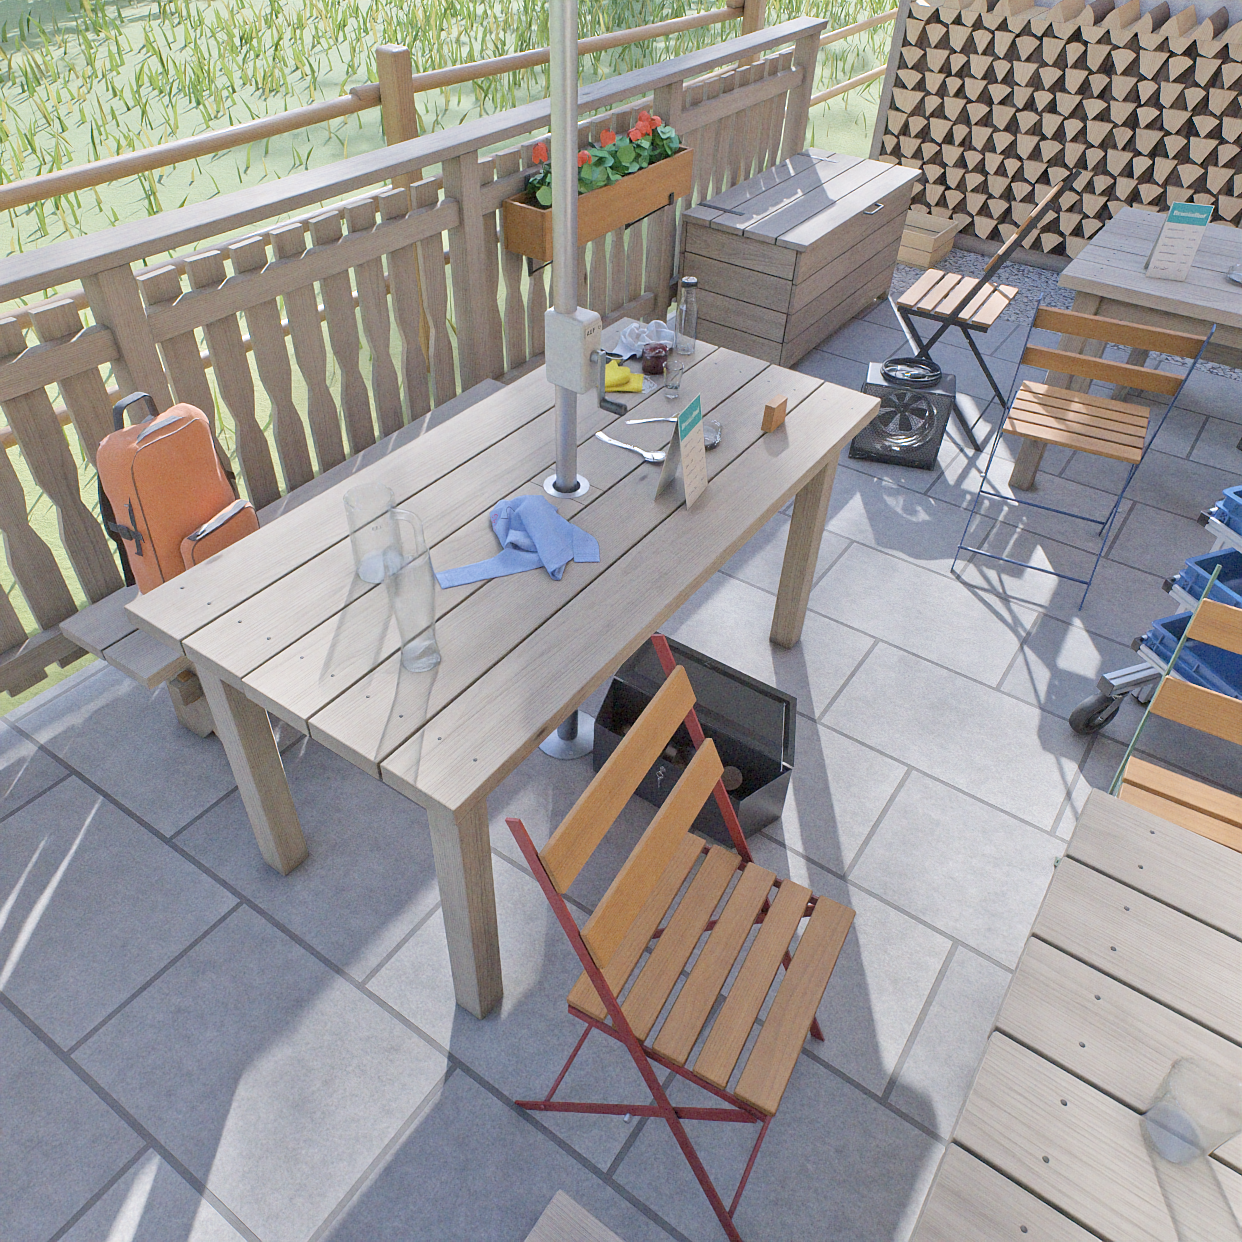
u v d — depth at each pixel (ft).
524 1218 5.381
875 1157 5.679
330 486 8.074
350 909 6.762
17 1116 5.712
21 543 7.269
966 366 13.432
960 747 8.099
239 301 7.818
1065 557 10.161
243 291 7.813
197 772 7.627
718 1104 5.863
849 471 11.298
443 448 6.733
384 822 7.322
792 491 6.590
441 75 11.432
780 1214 5.440
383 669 5.065
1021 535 10.436
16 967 6.387
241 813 7.345
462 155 9.108
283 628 5.279
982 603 9.543
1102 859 4.324
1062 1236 3.211
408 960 6.489
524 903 6.839
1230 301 9.084
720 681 7.342
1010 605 9.534
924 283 11.701
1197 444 12.000
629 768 4.423
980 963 6.625
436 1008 6.248
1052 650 9.056
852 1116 5.843
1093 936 4.035
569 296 5.520
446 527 6.034
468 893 5.274
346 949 6.536
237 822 7.283
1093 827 4.455
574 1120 5.766
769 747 7.194
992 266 10.487
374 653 5.153
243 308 7.874
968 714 8.391
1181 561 10.172
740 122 13.450
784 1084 4.473
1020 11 14.833
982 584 9.771
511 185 9.916
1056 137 15.117
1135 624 9.380
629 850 7.205
